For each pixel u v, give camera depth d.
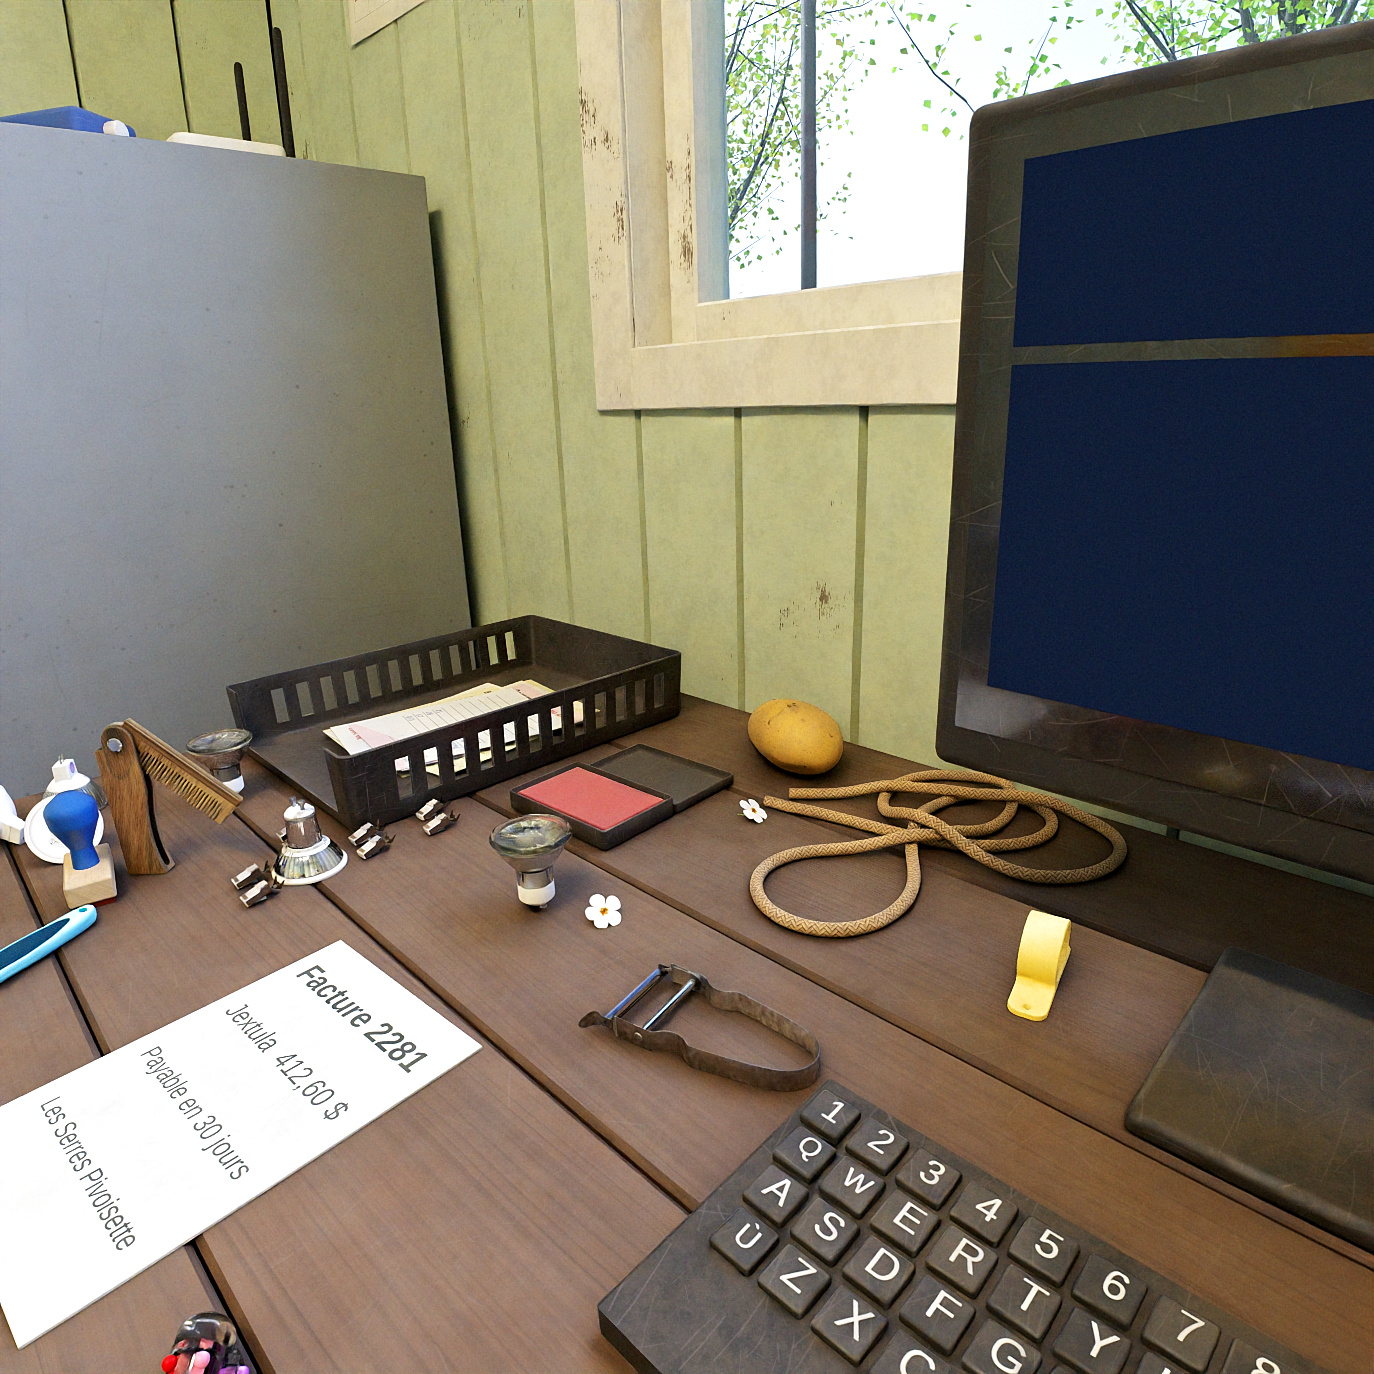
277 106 1.272
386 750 0.626
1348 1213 0.298
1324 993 0.412
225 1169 0.346
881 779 0.697
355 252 0.965
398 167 1.090
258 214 0.885
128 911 0.537
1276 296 0.299
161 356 0.850
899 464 0.694
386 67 1.056
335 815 0.647
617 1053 0.411
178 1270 0.304
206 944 0.502
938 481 0.674
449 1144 0.360
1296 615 0.320
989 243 0.367
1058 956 0.427
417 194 1.001
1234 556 0.330
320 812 0.668
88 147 0.767
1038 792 0.679
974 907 0.519
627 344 0.868
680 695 0.910
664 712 0.833
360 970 0.474
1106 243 0.334
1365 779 0.317
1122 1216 0.316
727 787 0.695
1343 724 0.318
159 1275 0.302
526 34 0.867
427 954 0.490
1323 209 0.282
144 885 0.567
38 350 0.775
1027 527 0.387
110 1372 0.267
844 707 0.797
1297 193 0.286
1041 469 0.376
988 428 0.389
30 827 0.588
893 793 0.669
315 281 0.941
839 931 0.491
